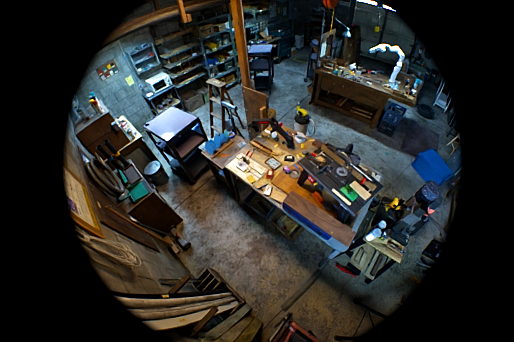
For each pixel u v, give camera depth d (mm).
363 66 5479
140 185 1970
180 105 4487
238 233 2415
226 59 4362
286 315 1774
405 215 1276
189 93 4445
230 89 4965
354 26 5789
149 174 2716
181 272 1813
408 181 2743
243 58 1976
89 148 2042
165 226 2329
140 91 3541
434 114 3868
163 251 1884
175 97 4267
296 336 901
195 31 3583
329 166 1473
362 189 1295
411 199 1309
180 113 2518
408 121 3714
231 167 1973
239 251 2263
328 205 1621
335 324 1668
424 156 2660
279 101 4420
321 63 3630
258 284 2004
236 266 2147
